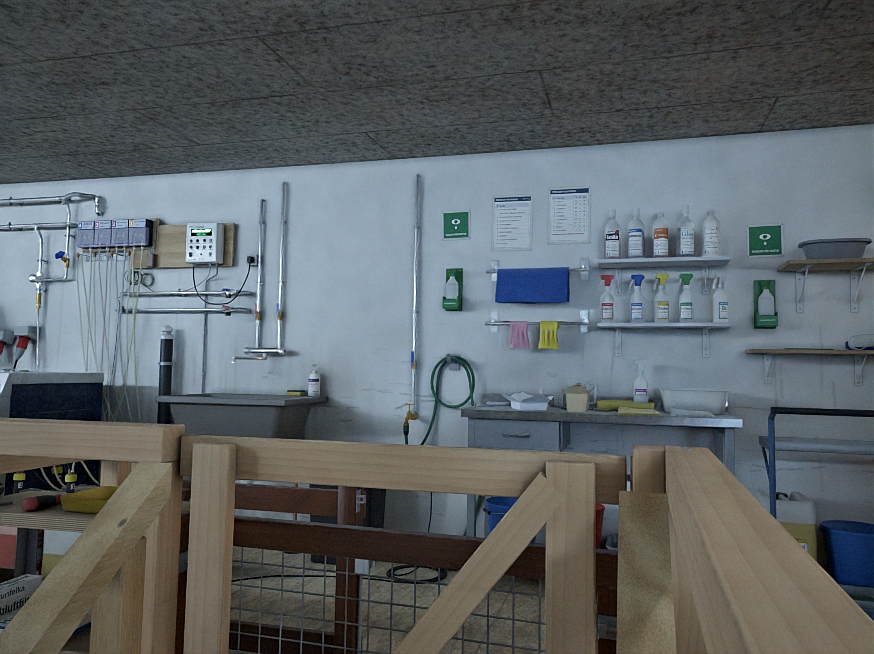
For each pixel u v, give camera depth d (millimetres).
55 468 3814
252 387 4357
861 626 353
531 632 2893
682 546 726
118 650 1175
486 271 3875
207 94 3248
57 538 3489
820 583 422
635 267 3773
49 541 3499
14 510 1633
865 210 3494
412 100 3269
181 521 1498
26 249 4897
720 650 410
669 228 3739
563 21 2513
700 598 531
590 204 3858
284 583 3484
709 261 3514
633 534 1005
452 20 2516
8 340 4818
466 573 1197
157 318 4576
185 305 4525
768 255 3597
